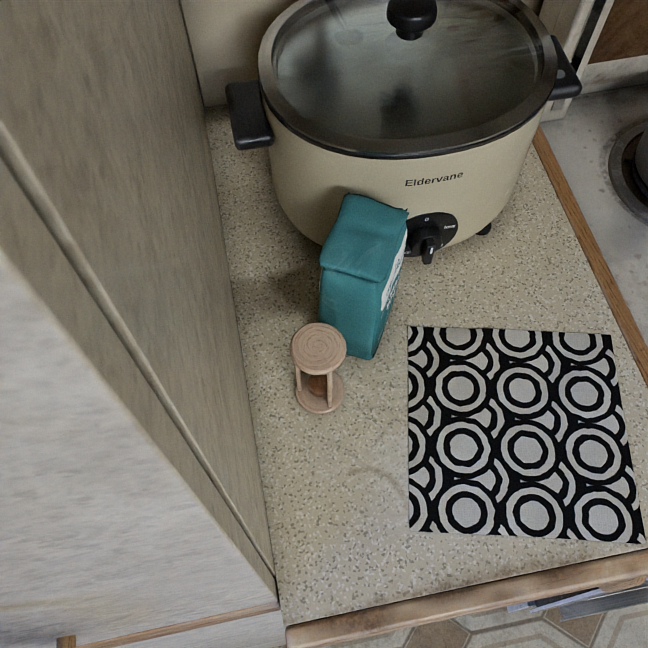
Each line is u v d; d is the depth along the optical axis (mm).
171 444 189
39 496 183
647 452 590
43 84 120
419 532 559
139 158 218
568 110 810
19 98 105
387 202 590
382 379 627
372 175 559
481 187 603
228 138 776
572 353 636
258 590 456
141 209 203
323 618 531
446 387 621
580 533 556
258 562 415
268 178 746
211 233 515
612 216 733
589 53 716
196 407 245
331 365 524
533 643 1335
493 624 1352
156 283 205
